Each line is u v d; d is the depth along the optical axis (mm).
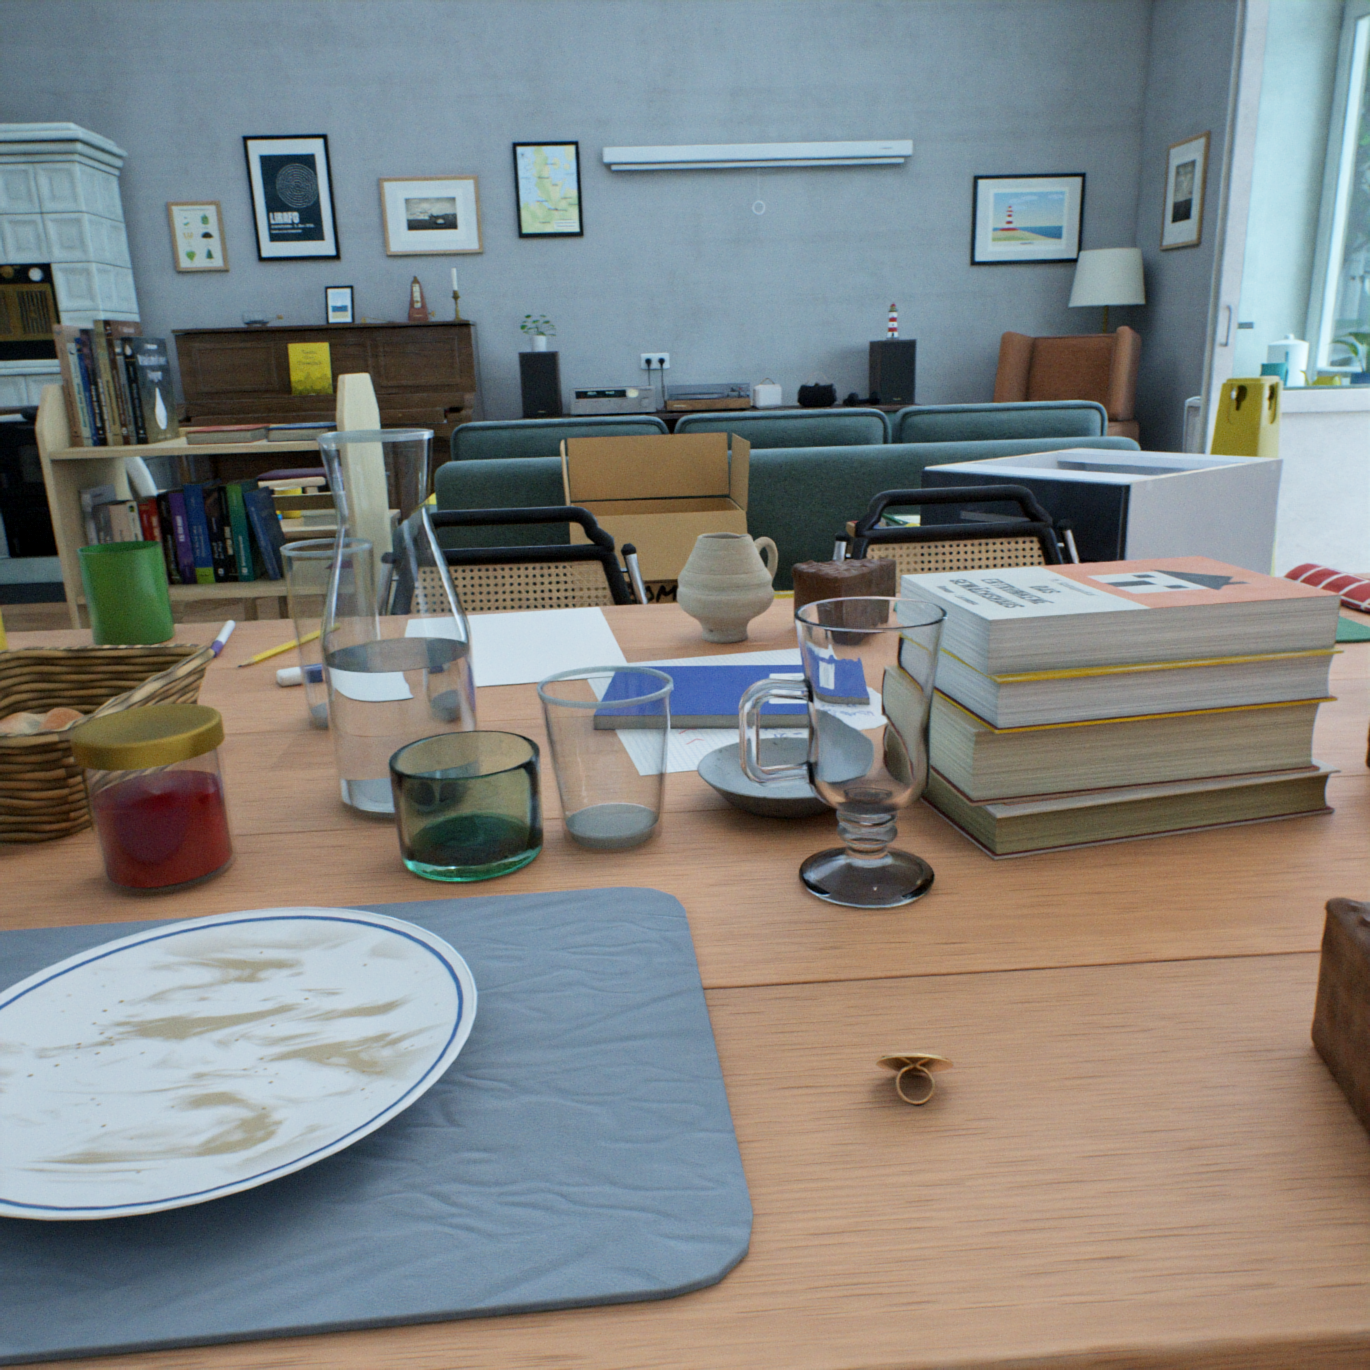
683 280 6239
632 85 5955
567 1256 365
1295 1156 405
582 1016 497
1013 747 646
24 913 618
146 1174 392
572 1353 334
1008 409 3304
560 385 6139
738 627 1136
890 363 6088
